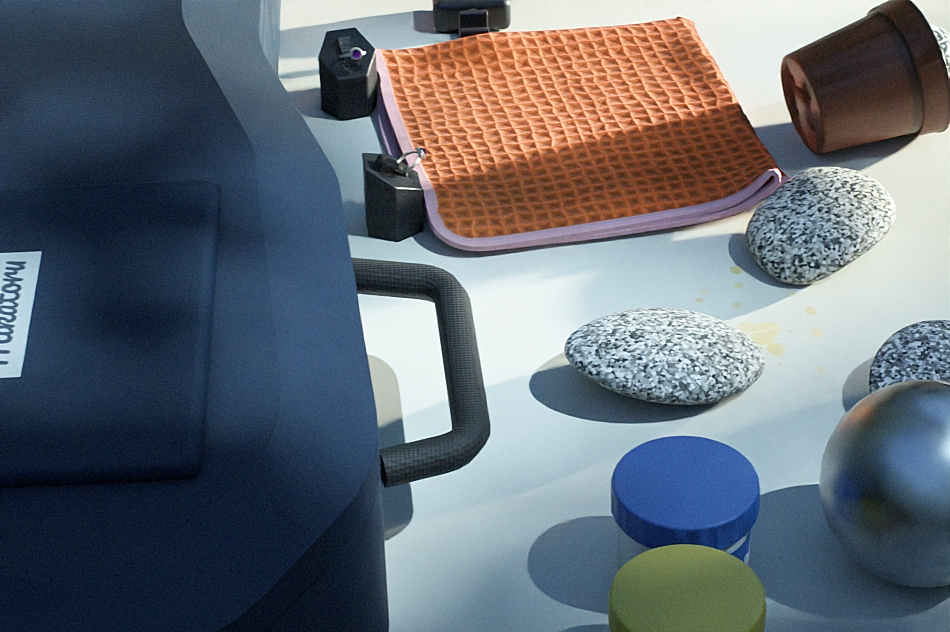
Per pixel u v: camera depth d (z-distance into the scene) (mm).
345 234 877
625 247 1050
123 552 720
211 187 865
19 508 737
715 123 1111
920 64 1074
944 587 873
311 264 851
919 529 829
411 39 1199
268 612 731
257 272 835
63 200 859
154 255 831
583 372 947
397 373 982
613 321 964
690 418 954
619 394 968
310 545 742
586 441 944
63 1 993
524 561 889
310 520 748
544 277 1033
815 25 1201
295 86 1165
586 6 1222
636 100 1129
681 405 961
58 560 718
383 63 1151
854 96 1075
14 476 742
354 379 804
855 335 995
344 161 1110
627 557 861
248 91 943
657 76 1146
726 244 1050
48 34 972
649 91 1135
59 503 739
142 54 957
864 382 970
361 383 804
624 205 1060
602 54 1161
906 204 1072
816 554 889
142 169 889
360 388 801
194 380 774
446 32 1203
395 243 1056
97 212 853
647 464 861
